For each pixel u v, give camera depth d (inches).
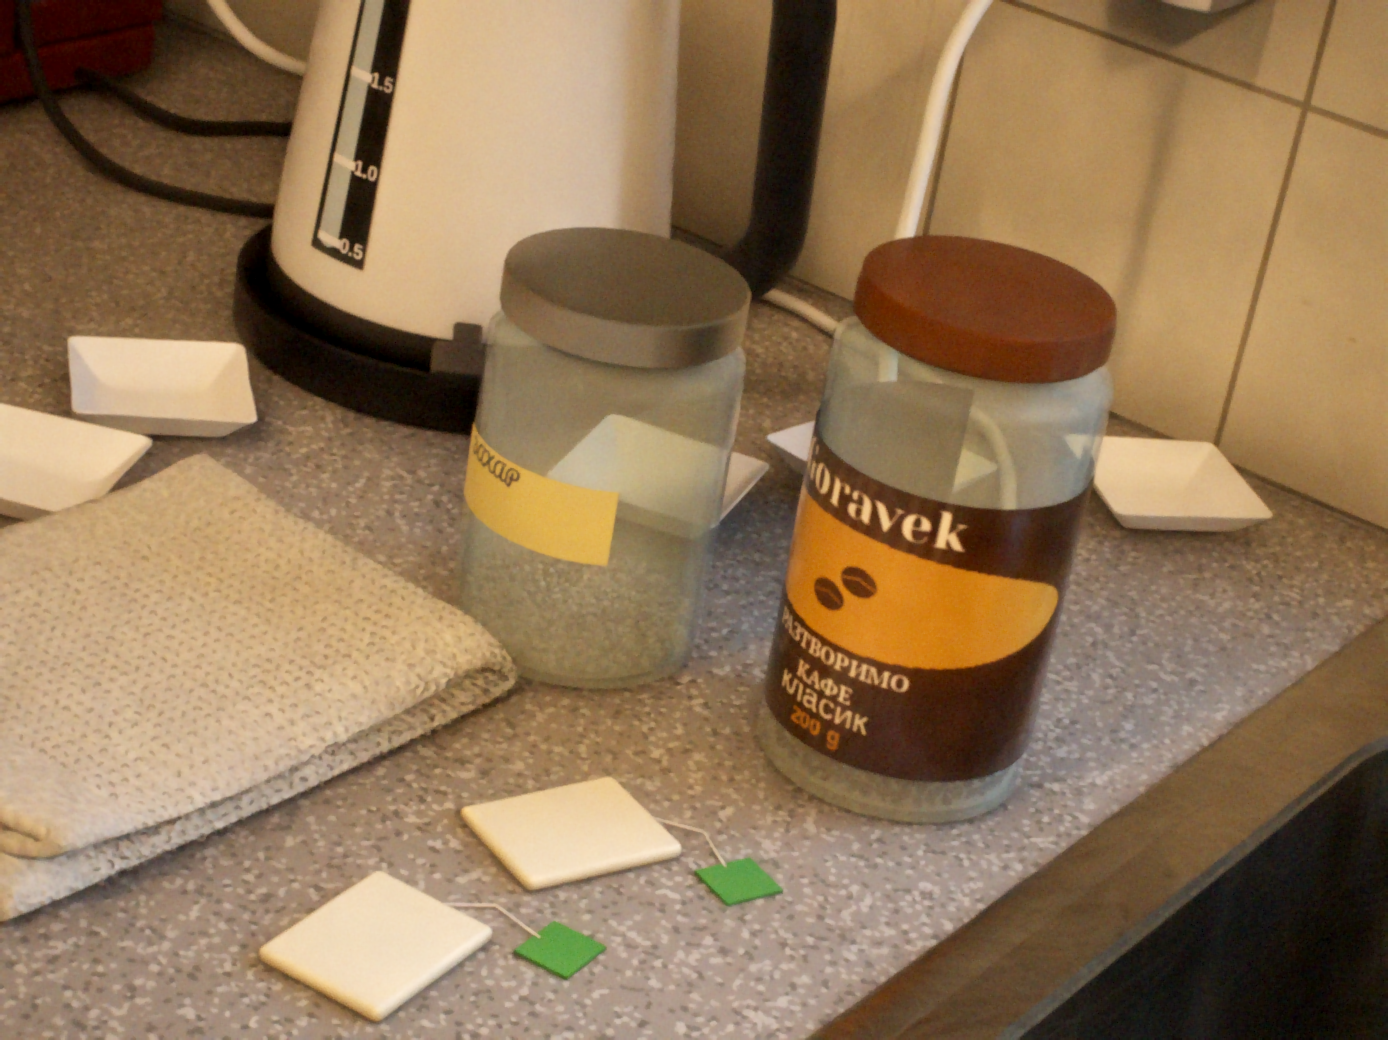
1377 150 43.67
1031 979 33.14
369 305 43.32
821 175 49.79
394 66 42.10
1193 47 44.99
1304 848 38.30
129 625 35.57
